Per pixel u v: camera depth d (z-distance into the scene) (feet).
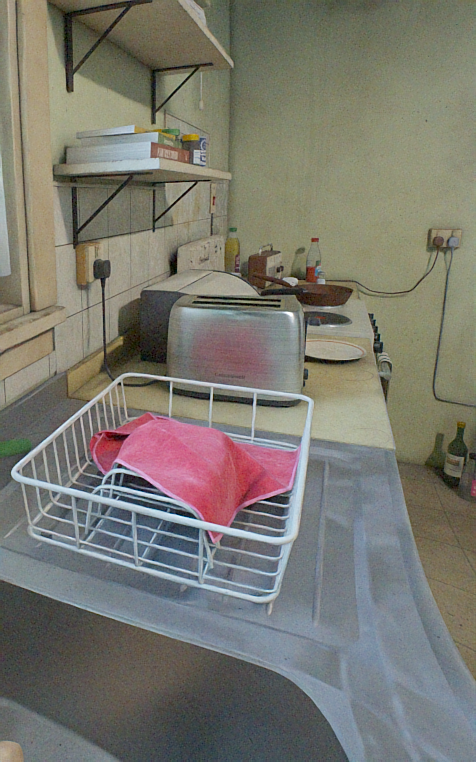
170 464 1.954
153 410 3.167
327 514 2.105
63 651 1.712
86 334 3.706
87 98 3.477
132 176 3.147
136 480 2.432
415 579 1.679
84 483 2.417
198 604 1.654
